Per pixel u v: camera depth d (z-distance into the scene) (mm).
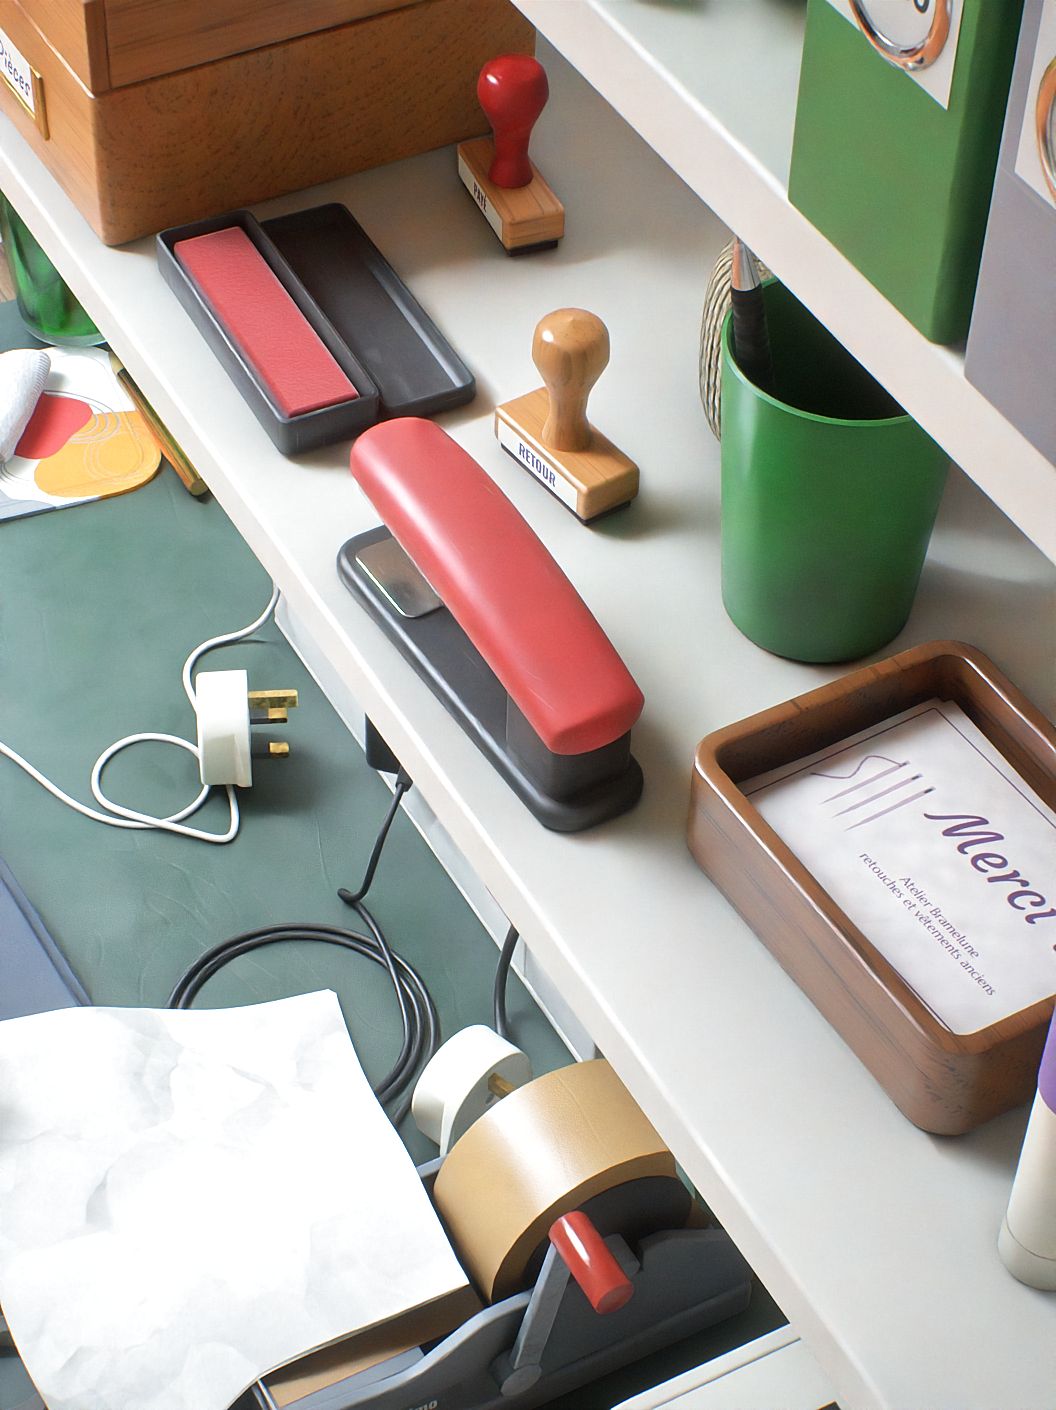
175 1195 1175
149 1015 1252
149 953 1295
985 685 820
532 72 984
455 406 954
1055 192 469
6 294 1620
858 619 862
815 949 767
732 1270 1146
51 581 1460
